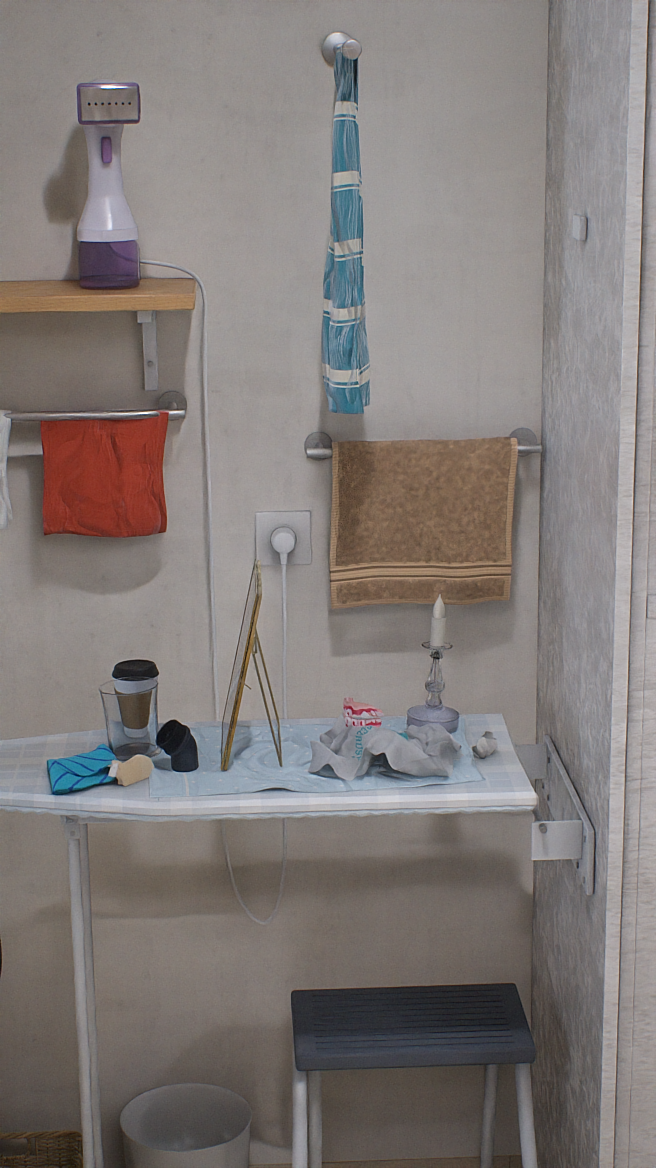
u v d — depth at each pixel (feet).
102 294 8.907
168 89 9.293
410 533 9.667
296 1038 9.349
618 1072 8.599
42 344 9.572
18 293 8.977
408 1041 9.302
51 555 9.845
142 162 9.374
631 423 7.806
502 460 9.598
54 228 9.433
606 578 8.160
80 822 8.685
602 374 8.143
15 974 10.419
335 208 8.751
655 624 8.089
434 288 9.598
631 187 7.568
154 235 9.465
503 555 9.735
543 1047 10.193
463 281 9.596
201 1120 10.536
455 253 9.559
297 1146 9.397
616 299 7.812
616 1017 8.475
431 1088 10.715
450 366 9.700
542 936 10.138
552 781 9.465
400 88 9.346
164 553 9.871
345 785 8.666
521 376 9.731
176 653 10.009
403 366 9.689
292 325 9.609
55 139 9.327
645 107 7.543
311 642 10.030
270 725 8.800
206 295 9.551
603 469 8.170
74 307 8.882
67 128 9.316
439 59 9.320
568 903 9.305
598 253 8.168
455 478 9.602
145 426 9.440
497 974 10.560
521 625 10.062
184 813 8.503
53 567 9.861
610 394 7.981
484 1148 10.228
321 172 9.428
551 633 9.619
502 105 9.390
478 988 9.806
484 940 10.505
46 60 9.232
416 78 9.337
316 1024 9.468
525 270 9.597
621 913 8.406
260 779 8.751
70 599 9.908
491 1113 10.103
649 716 8.191
